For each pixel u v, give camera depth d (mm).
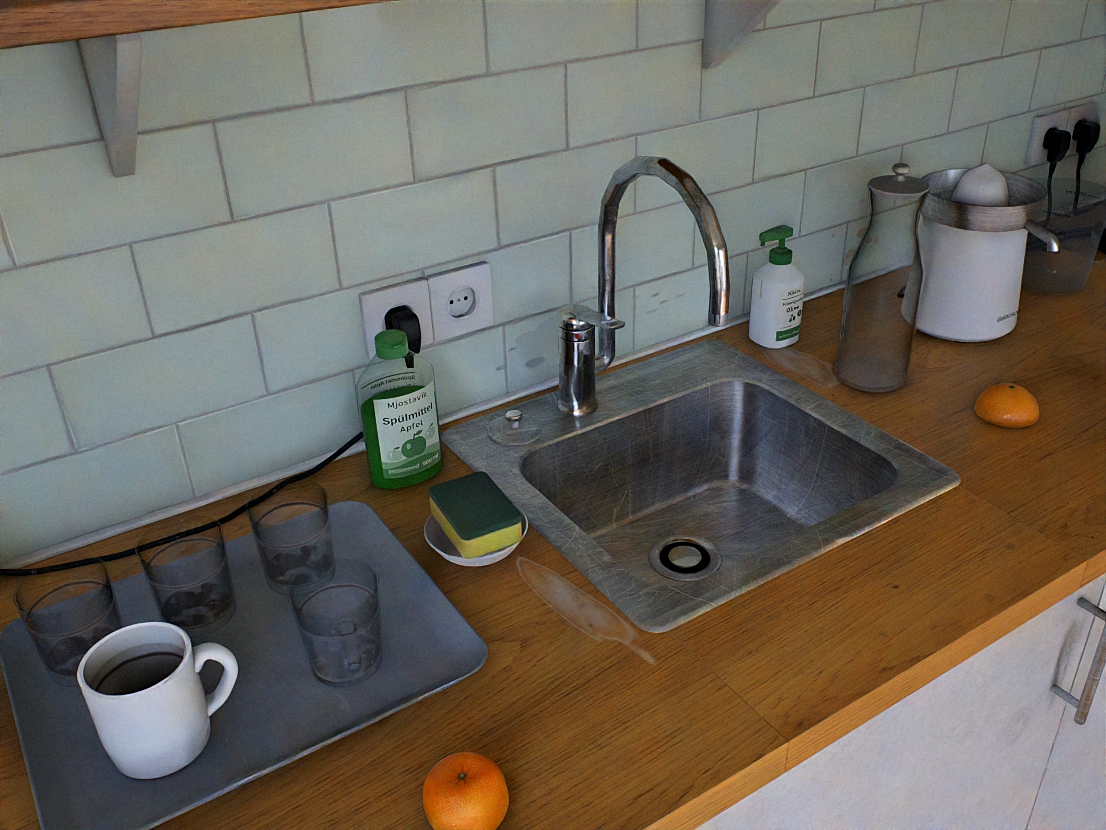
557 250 1251
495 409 1275
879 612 940
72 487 1038
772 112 1352
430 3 1031
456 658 895
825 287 1560
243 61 955
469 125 1113
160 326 1018
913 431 1207
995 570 987
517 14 1089
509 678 880
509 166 1163
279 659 901
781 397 1285
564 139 1189
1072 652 1138
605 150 1228
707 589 970
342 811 767
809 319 1474
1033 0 1550
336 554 1027
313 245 1072
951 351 1379
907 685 891
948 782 1097
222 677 815
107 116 866
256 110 981
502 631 931
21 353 956
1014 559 1000
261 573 1004
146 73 914
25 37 669
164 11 707
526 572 1002
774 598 960
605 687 868
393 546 1016
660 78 1228
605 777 788
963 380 1309
